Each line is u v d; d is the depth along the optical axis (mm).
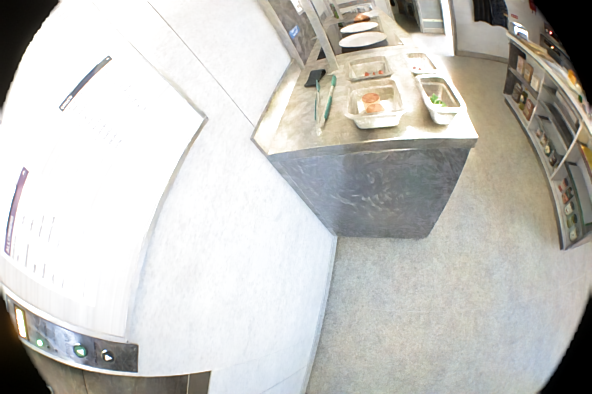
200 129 356
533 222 576
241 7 421
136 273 227
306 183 687
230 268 450
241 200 497
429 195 564
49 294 68
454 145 347
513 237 665
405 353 752
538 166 624
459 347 593
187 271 338
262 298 558
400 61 537
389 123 407
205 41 339
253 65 518
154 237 280
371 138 433
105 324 151
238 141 483
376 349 846
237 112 474
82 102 127
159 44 234
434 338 713
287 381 664
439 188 513
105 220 189
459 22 1056
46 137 78
